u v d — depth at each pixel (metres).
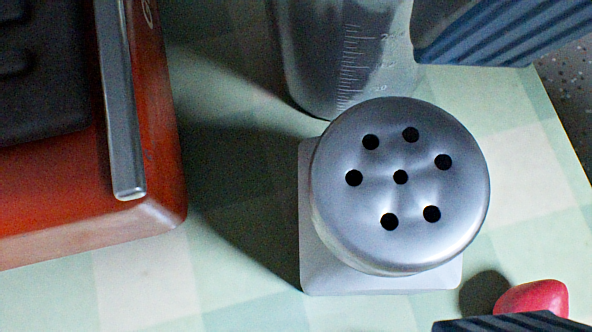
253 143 0.205
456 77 0.213
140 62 0.145
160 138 0.147
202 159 0.203
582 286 0.184
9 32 0.129
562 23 0.066
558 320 0.073
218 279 0.187
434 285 0.126
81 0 0.142
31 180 0.124
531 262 0.187
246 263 0.189
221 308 0.184
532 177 0.198
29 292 0.187
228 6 0.227
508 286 0.185
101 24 0.132
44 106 0.122
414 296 0.184
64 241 0.144
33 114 0.122
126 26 0.144
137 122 0.126
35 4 0.132
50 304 0.185
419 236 0.096
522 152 0.202
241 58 0.218
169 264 0.190
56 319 0.184
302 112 0.209
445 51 0.075
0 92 0.124
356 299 0.184
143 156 0.131
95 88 0.132
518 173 0.199
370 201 0.099
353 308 0.183
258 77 0.215
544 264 0.187
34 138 0.124
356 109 0.106
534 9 0.062
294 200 0.197
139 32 0.151
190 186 0.200
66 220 0.128
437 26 0.072
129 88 0.127
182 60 0.219
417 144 0.103
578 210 0.194
